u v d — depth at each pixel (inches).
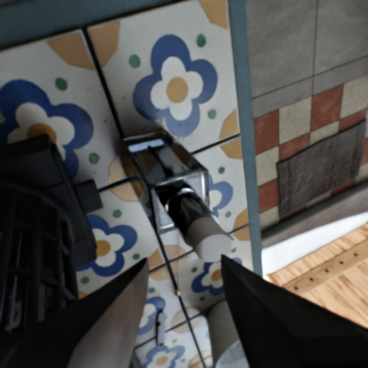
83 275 12.86
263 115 53.06
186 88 10.60
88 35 8.69
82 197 10.18
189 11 9.42
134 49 9.31
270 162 59.42
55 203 8.83
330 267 71.54
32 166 8.48
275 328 3.16
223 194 13.83
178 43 9.73
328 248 76.58
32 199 8.42
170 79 10.21
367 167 73.67
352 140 65.98
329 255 74.80
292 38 47.93
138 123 10.53
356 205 75.00
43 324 3.22
